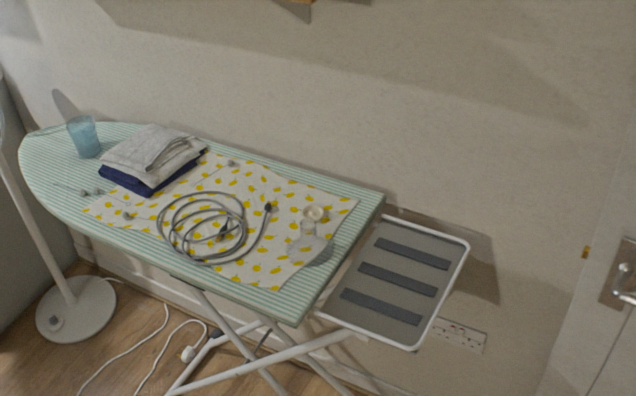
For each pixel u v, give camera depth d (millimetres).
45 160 1394
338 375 1870
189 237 1160
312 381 1891
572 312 964
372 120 1174
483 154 1089
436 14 960
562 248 1127
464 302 1373
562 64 899
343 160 1284
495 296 1307
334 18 1066
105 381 1926
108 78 1527
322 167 1331
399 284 1070
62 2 1427
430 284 1068
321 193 1231
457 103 1049
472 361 1500
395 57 1055
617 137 924
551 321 1265
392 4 989
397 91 1100
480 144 1079
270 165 1313
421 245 1141
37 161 1394
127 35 1381
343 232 1144
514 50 928
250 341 2008
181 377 1890
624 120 899
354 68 1116
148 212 1224
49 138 1466
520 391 1479
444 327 1454
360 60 1098
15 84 1809
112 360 1985
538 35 890
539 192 1075
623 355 941
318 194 1229
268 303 1027
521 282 1240
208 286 1075
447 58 1002
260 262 1100
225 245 1138
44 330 2078
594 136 946
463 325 1422
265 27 1160
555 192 1057
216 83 1332
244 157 1341
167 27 1296
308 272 1075
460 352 1501
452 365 1555
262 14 1142
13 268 2076
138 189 1259
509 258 1216
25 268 2130
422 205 1249
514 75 956
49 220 2178
